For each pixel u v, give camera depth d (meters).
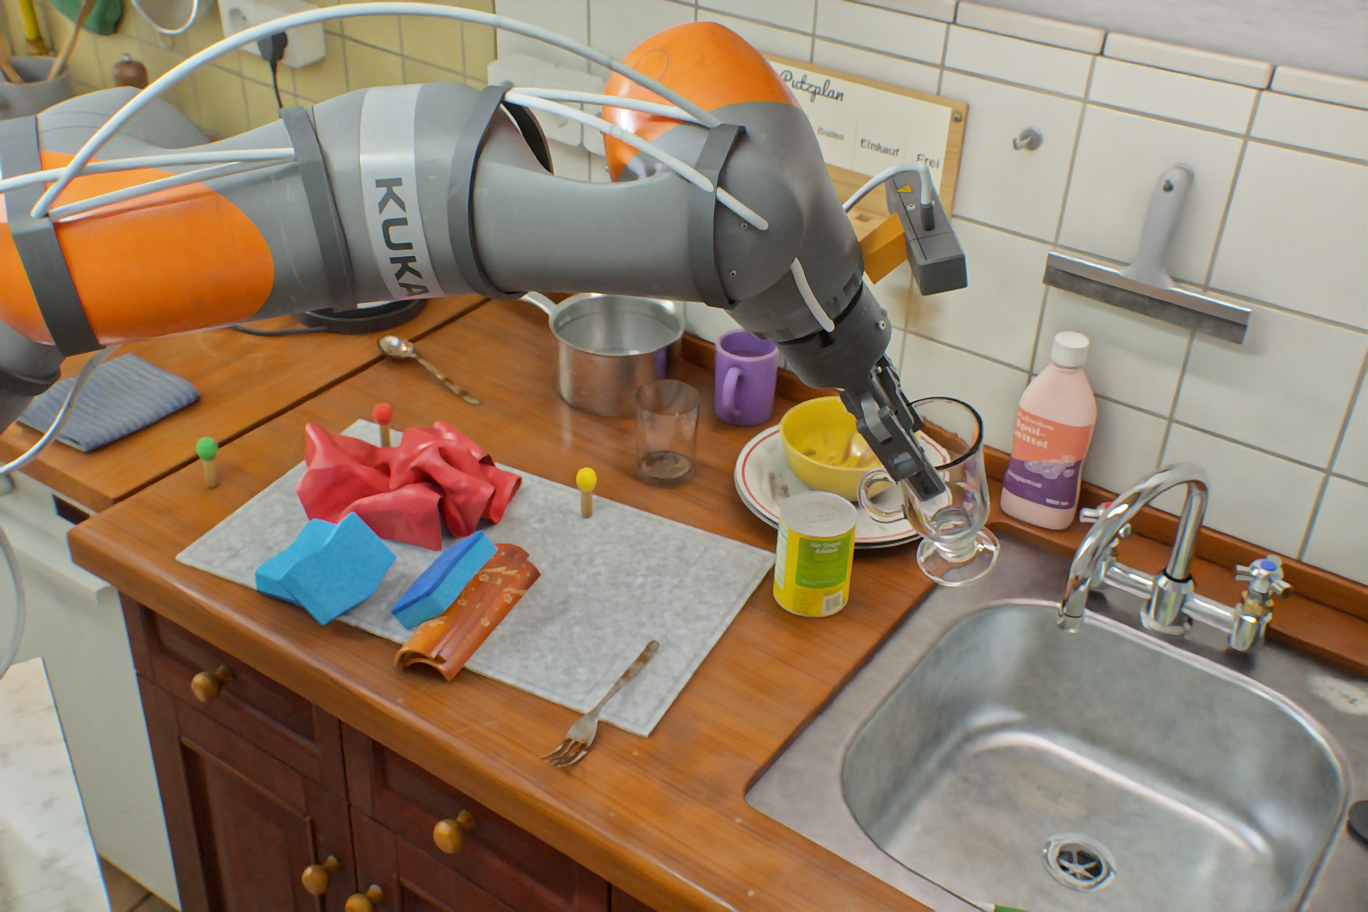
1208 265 1.465
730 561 1.568
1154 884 1.466
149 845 2.118
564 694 1.395
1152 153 1.449
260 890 1.806
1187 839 1.514
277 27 0.814
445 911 1.554
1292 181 1.386
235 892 1.850
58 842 1.372
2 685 1.536
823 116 1.633
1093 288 1.512
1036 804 1.542
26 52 2.424
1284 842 1.472
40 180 0.860
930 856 1.481
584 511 1.618
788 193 0.890
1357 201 1.363
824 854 1.253
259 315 0.951
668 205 0.881
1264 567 1.444
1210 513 1.581
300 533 1.545
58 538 1.867
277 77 2.160
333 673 1.420
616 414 1.797
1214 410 1.527
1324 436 1.474
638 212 0.885
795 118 0.923
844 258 0.978
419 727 1.367
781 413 1.820
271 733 1.619
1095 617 1.545
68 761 1.452
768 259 0.908
